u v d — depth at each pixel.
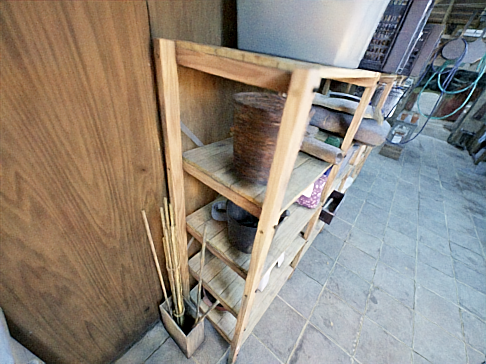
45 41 0.471
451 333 1.651
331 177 1.226
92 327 0.970
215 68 0.546
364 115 1.121
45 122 0.530
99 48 0.551
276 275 1.253
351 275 1.973
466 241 2.644
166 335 1.374
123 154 0.727
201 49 0.554
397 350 1.495
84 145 0.621
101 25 0.534
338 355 1.418
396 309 1.753
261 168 0.670
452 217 3.066
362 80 0.938
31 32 0.449
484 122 6.011
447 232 2.745
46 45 0.474
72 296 0.813
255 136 0.609
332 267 2.017
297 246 1.467
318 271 1.956
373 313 1.697
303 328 1.528
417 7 0.808
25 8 0.429
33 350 0.782
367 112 1.115
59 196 0.628
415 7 0.811
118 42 0.577
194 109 0.887
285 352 1.390
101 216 0.763
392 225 2.704
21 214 0.574
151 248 1.053
